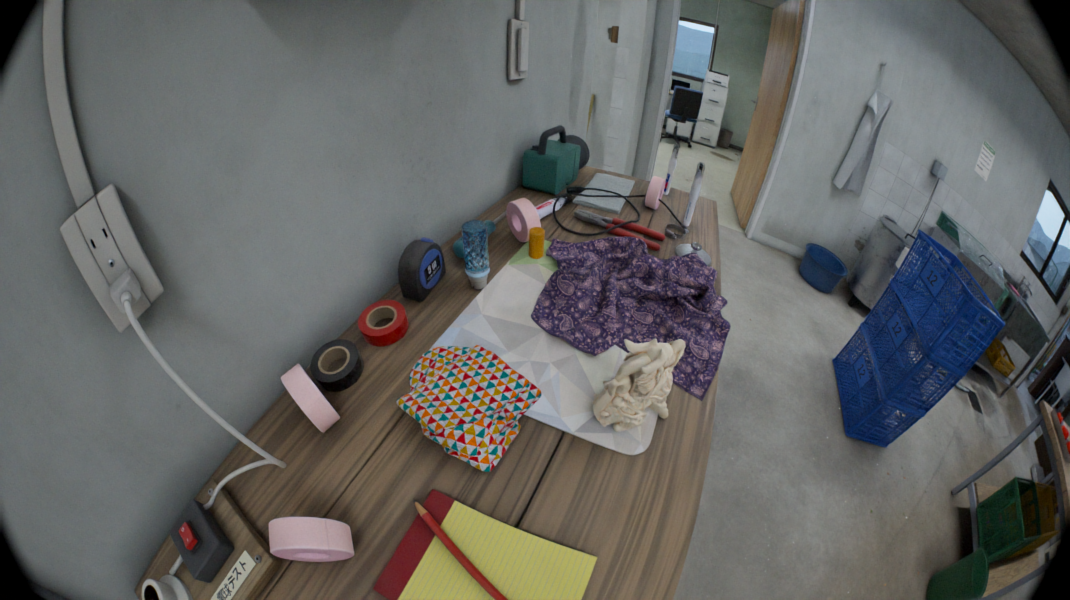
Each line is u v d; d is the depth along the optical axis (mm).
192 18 91
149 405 149
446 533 219
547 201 623
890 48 844
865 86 1144
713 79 3916
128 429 123
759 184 2133
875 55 958
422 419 282
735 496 921
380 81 303
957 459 689
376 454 272
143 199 122
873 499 762
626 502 251
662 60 1807
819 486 883
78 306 78
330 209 316
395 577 185
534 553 212
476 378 323
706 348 379
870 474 854
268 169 228
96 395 93
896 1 574
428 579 188
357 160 325
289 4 160
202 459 206
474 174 557
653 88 1967
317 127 259
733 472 992
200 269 191
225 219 203
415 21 299
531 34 532
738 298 1738
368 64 277
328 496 233
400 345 374
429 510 232
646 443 292
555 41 627
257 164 215
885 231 1347
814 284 1855
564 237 562
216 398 225
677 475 267
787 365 1363
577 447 292
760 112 2194
